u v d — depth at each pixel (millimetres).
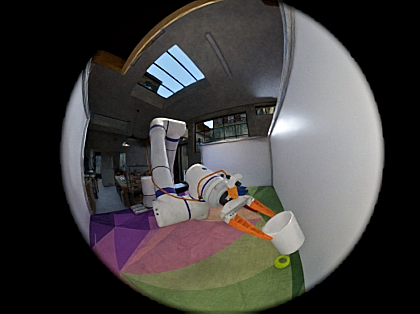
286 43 107
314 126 208
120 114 2014
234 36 695
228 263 207
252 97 2554
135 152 4829
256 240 337
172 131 607
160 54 803
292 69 208
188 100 2541
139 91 1727
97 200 856
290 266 100
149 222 431
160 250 223
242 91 2291
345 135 74
